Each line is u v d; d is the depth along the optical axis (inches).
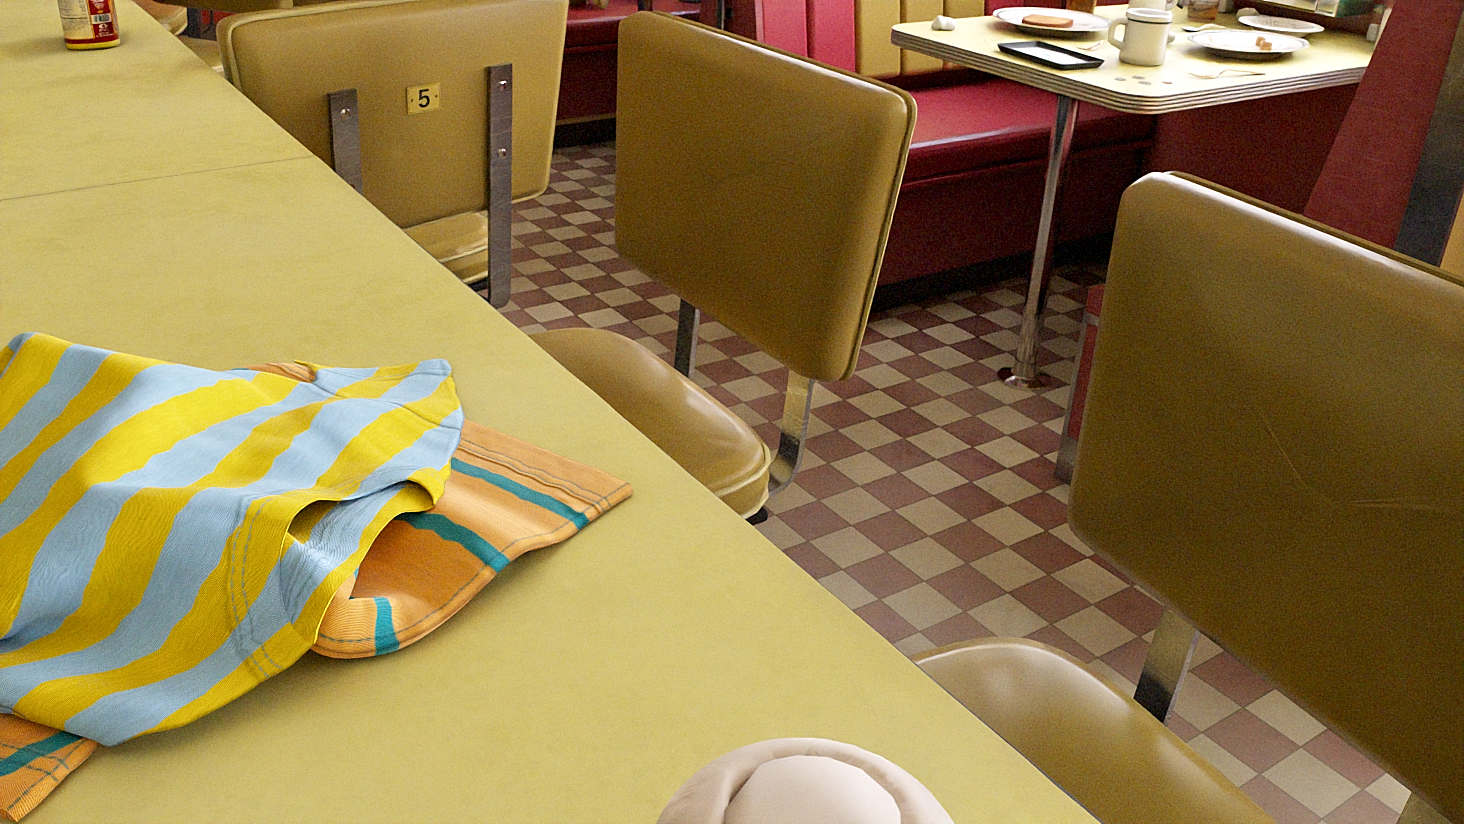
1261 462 28.28
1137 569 32.46
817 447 96.56
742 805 8.35
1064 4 135.21
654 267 50.56
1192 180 31.41
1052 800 14.37
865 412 102.15
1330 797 64.24
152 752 14.52
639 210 50.66
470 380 23.70
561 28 57.94
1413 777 25.83
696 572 18.28
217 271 28.30
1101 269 134.46
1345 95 110.38
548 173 61.86
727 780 8.60
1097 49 95.37
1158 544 31.61
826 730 15.33
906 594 79.54
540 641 16.71
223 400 19.94
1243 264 28.35
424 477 18.57
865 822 8.22
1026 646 34.52
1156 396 31.03
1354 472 26.13
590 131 171.31
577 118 167.11
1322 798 64.17
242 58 47.21
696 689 15.94
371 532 17.20
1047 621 77.42
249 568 16.10
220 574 16.02
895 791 8.56
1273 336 27.72
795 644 16.84
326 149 51.49
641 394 47.12
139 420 17.93
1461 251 65.82
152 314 26.00
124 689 14.73
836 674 16.30
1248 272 28.23
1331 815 63.08
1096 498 33.53
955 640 75.42
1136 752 30.60
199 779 14.17
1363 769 66.18
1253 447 28.44
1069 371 110.66
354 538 17.03
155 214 31.71
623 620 17.19
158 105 41.77
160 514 16.01
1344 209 68.71
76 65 47.03
